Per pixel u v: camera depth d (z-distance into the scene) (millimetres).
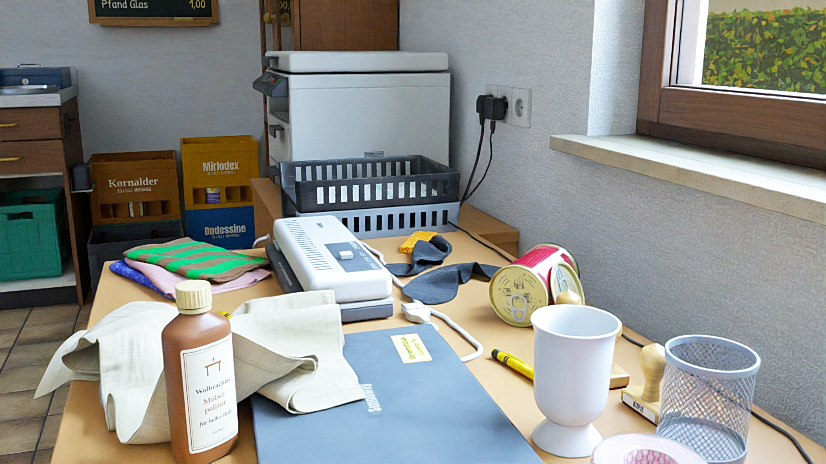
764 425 707
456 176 1483
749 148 1043
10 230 3000
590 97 1258
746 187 845
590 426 672
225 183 3456
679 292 1067
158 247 1221
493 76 1623
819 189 806
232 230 3521
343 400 690
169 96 3550
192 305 610
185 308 610
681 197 1047
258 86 1872
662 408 661
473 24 1705
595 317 680
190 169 3385
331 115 1684
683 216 1046
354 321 976
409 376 745
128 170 3257
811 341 843
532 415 729
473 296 1074
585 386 632
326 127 1687
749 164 974
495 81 1615
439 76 1746
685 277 1052
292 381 692
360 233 1447
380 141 1738
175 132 3600
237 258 1203
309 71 1647
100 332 754
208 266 1136
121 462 643
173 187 3336
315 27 2144
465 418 661
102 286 1112
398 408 681
